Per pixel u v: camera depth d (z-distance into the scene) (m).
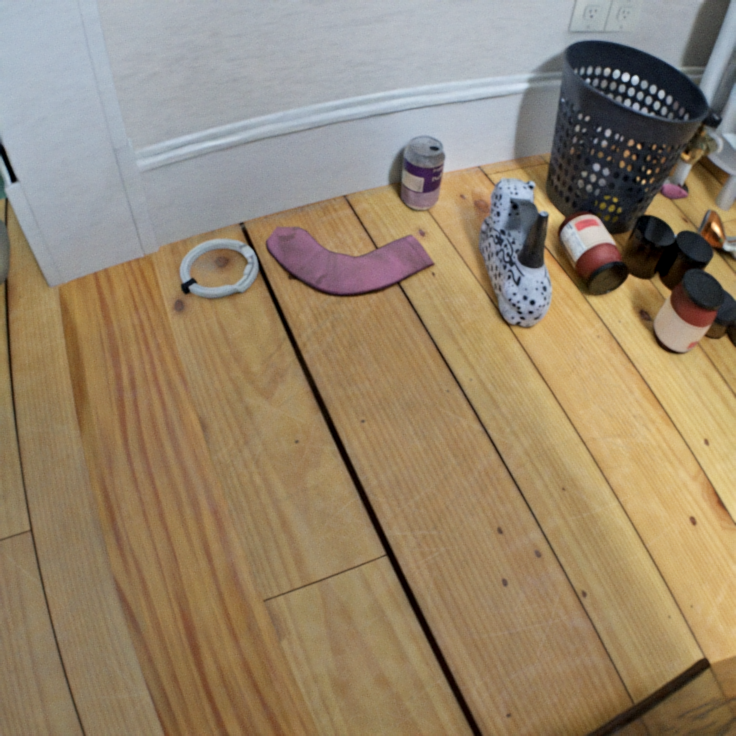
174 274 0.928
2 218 0.999
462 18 0.834
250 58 0.768
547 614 0.671
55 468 0.742
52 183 0.757
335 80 0.855
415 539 0.719
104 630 0.635
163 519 0.711
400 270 0.936
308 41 0.780
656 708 0.495
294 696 0.610
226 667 0.620
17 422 0.775
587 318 0.916
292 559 0.700
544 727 0.596
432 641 0.652
